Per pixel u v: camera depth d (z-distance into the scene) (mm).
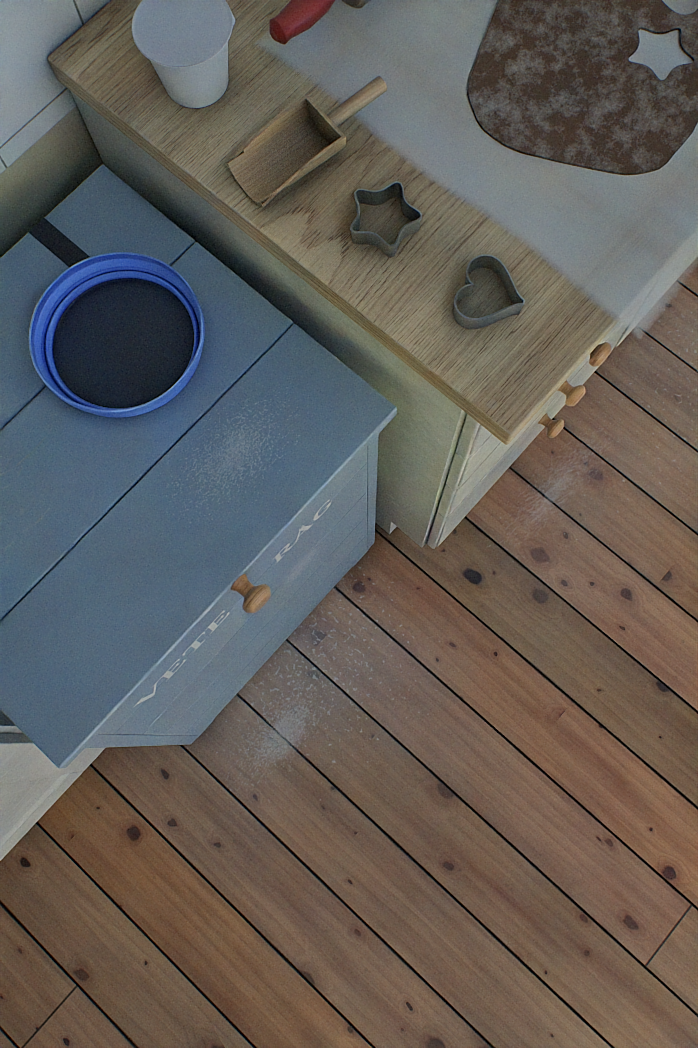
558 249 840
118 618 865
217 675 1235
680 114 869
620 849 1464
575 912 1442
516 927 1438
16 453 907
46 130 972
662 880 1451
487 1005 1411
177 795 1496
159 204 1044
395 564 1585
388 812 1484
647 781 1489
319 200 857
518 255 840
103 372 921
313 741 1513
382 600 1569
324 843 1474
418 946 1434
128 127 888
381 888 1456
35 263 959
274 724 1521
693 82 878
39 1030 1414
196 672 1107
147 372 921
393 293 833
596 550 1585
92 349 927
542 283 832
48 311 926
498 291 831
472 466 1075
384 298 831
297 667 1544
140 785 1501
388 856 1467
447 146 869
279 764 1505
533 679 1532
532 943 1432
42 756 1159
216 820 1485
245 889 1459
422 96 884
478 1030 1403
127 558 879
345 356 989
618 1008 1407
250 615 1130
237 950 1437
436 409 912
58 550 882
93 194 978
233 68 895
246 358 928
